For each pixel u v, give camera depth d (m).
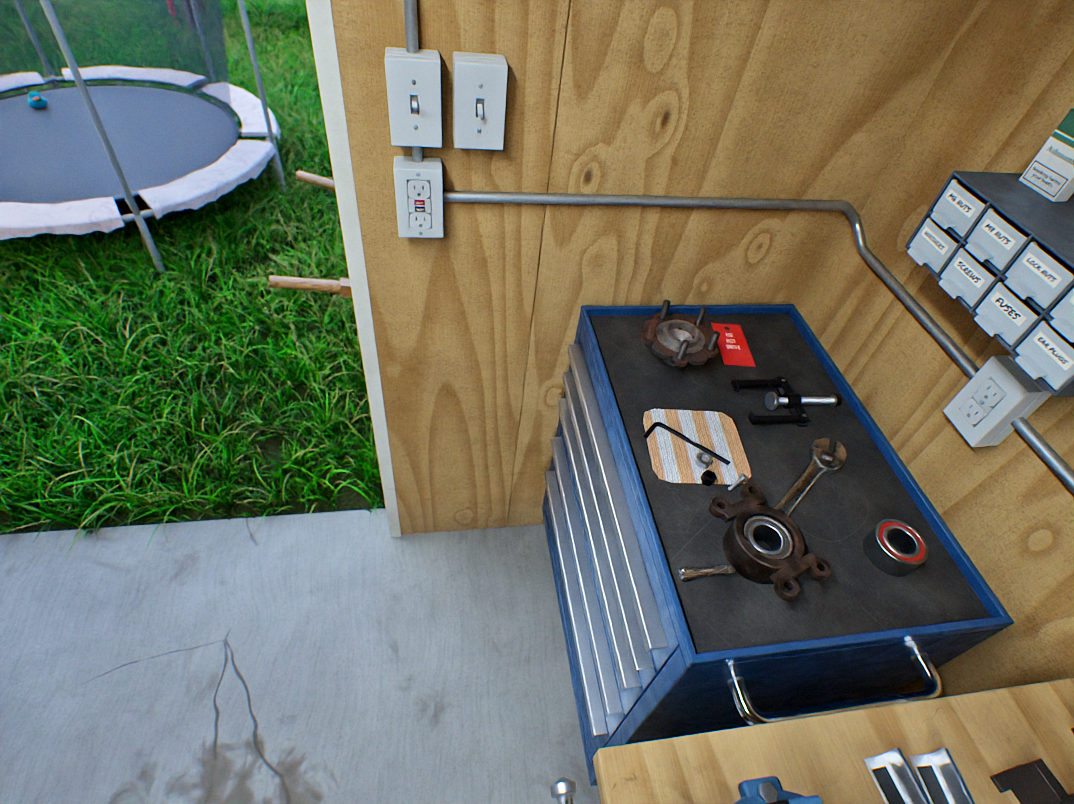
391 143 0.845
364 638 1.509
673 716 0.881
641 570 0.843
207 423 1.868
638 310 1.168
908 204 1.003
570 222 1.034
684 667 0.719
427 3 0.764
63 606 1.484
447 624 1.556
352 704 1.402
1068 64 0.747
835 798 0.583
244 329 2.158
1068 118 0.691
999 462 0.859
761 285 1.209
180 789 1.256
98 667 1.398
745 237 1.114
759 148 0.984
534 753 1.373
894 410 1.051
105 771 1.264
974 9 0.871
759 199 1.041
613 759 0.585
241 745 1.322
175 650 1.442
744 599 0.779
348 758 1.327
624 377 1.047
